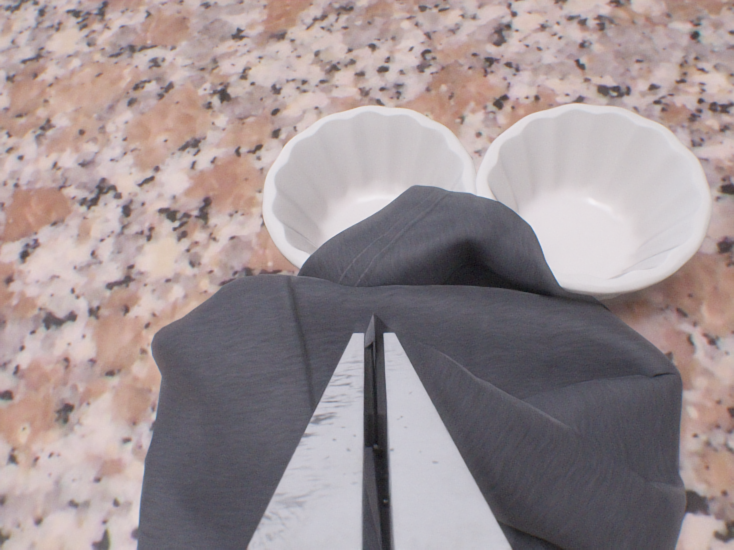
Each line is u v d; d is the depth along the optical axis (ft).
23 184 1.006
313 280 0.694
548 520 0.561
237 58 1.087
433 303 0.681
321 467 0.354
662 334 0.779
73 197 0.982
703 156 0.893
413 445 0.372
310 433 0.385
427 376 0.543
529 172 0.822
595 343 0.687
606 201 0.848
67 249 0.937
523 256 0.683
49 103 1.085
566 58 1.006
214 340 0.718
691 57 0.979
